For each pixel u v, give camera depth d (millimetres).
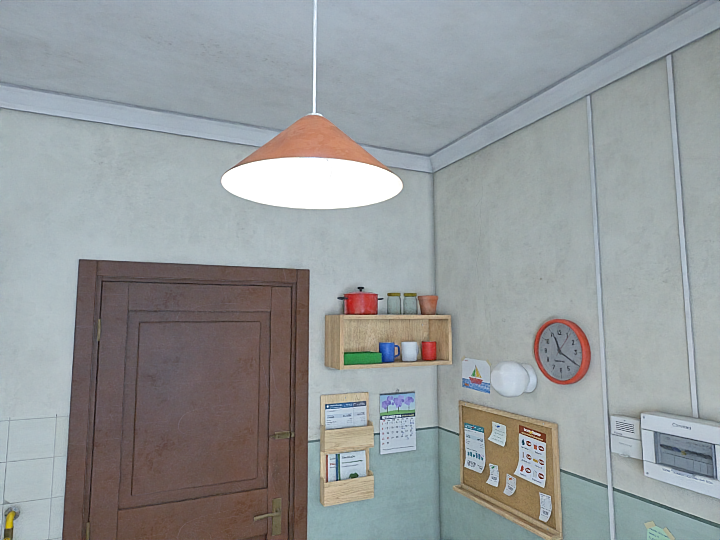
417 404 2548
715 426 1288
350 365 2191
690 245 1436
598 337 1709
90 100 1962
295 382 2266
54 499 1838
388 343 2342
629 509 1576
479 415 2267
